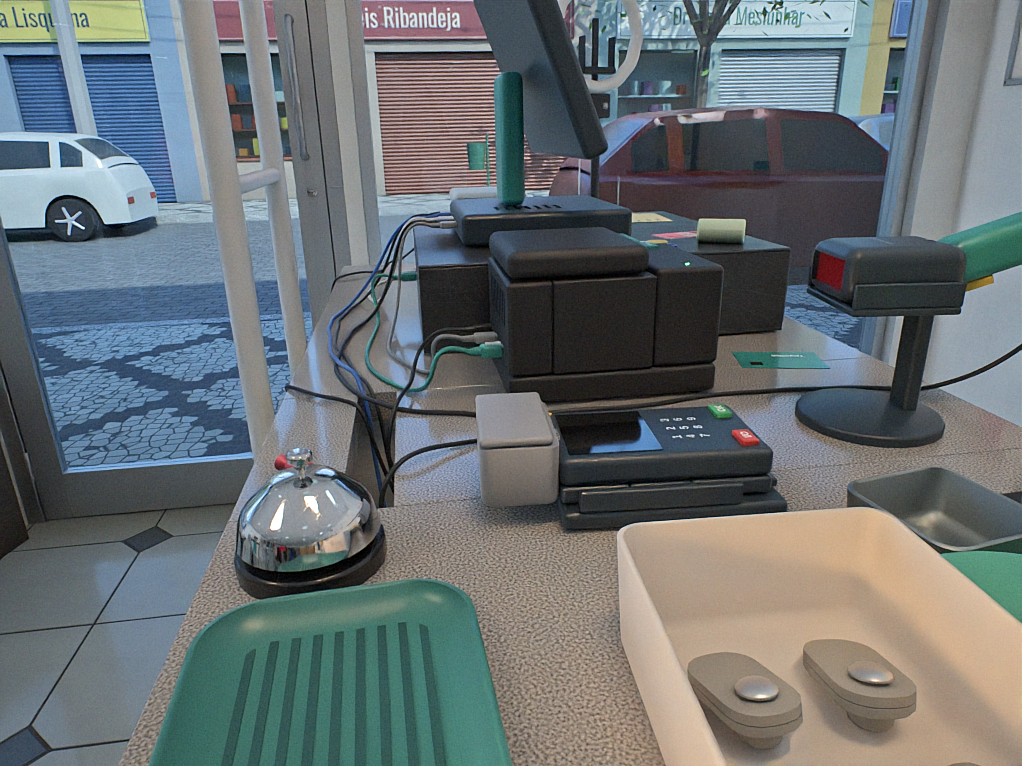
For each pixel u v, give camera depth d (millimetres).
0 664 1627
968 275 515
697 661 297
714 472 420
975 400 2296
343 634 331
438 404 624
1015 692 247
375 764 263
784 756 263
